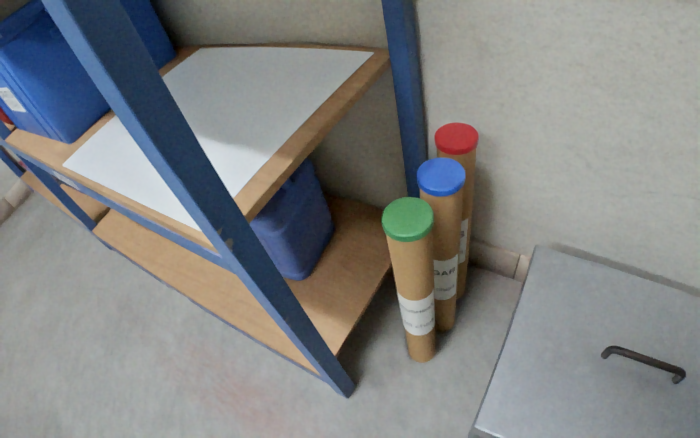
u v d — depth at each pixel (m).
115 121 0.659
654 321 0.507
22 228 1.575
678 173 0.480
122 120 0.252
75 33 0.184
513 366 0.523
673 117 0.425
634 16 0.362
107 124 0.662
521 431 0.469
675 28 0.341
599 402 0.464
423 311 0.639
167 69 0.759
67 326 1.127
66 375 1.010
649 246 0.616
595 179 0.584
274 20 0.670
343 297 0.847
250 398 0.874
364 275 0.870
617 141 0.508
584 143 0.546
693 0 0.303
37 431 0.910
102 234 1.173
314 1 0.594
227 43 0.784
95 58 0.197
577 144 0.555
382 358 0.872
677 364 0.461
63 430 0.901
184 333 1.019
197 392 0.906
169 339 1.016
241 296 0.903
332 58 0.600
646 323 0.509
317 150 0.946
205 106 0.594
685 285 0.624
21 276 1.352
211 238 0.367
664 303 0.518
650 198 0.544
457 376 0.812
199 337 1.001
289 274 0.877
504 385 0.510
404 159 0.739
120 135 0.614
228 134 0.522
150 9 0.689
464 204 0.644
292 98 0.544
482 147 0.671
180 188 0.300
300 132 0.488
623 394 0.461
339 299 0.846
